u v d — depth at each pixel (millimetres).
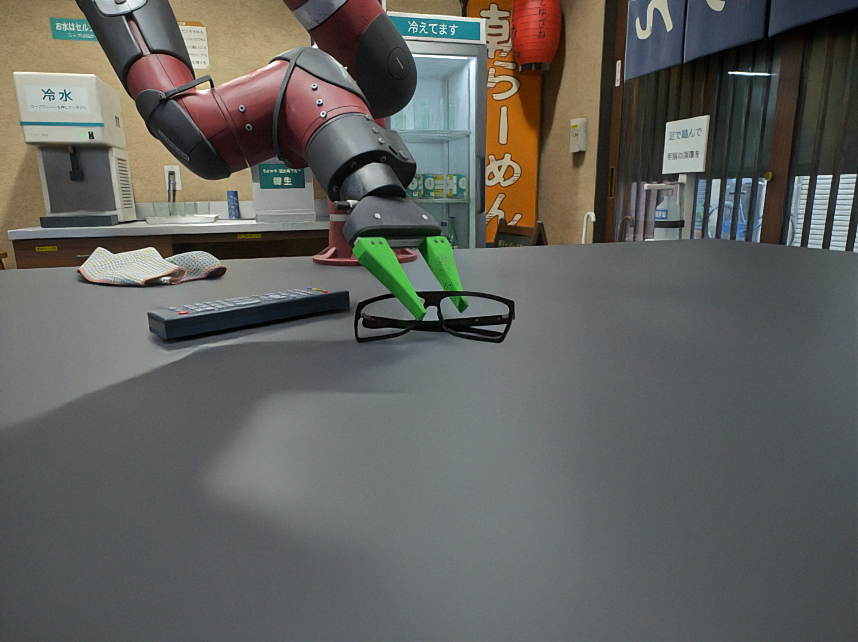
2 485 254
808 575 186
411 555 200
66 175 2315
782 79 1721
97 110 2202
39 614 175
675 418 316
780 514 221
